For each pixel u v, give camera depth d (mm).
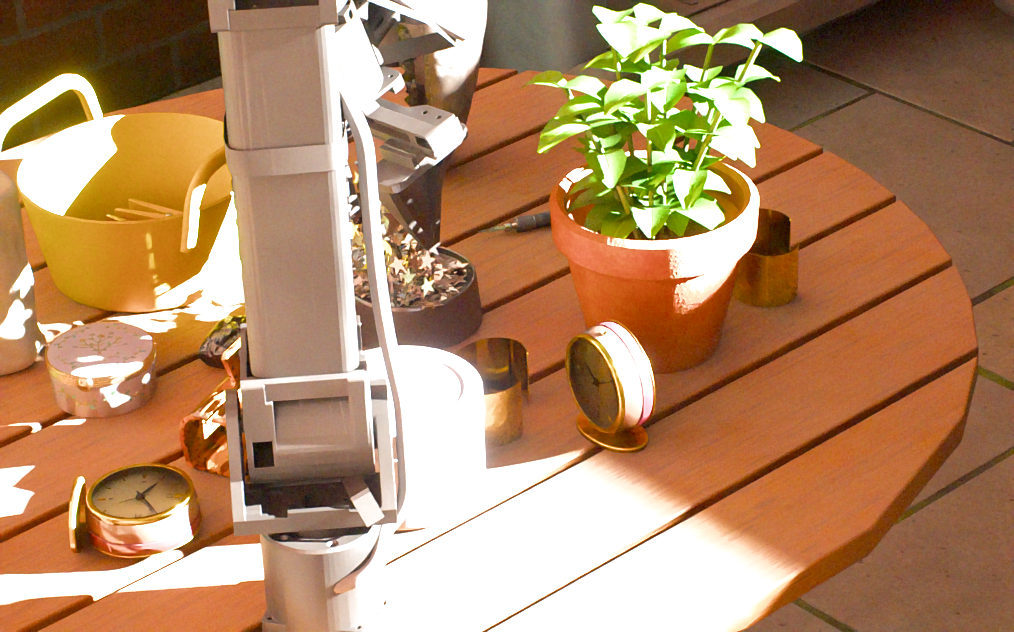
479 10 1691
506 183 1749
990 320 2984
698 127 1467
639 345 1443
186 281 1608
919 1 3753
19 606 1360
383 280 1278
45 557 1397
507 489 1437
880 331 1567
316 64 1187
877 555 2602
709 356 1544
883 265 1635
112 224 1569
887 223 1682
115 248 1581
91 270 1598
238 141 1204
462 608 1345
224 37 1178
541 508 1419
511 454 1466
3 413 1523
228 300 1627
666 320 1505
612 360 1437
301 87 1192
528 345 1567
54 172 1673
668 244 1468
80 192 1692
